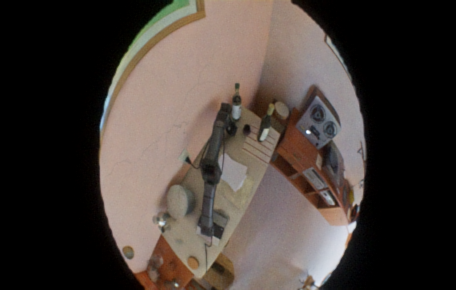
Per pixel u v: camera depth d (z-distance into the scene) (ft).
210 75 1.394
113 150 0.392
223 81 1.785
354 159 1.461
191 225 1.847
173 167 1.666
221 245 1.732
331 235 3.312
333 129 1.634
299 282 2.656
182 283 1.515
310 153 2.656
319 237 3.593
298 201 4.533
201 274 1.474
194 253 1.646
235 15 0.840
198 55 0.968
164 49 0.533
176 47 0.641
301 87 2.592
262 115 5.270
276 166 4.837
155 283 1.125
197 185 2.115
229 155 2.315
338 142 2.284
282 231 4.121
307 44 1.281
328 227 3.642
